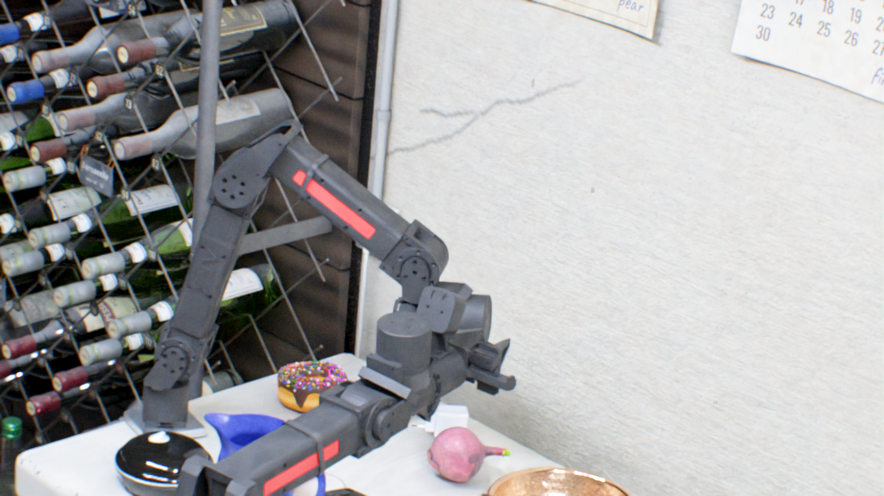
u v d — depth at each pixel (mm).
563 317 2918
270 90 3166
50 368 3453
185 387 2781
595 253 2850
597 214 2834
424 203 3080
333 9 3064
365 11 3030
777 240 2620
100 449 2747
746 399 2708
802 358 2629
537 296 2947
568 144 2848
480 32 2927
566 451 2965
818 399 2624
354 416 2275
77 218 3251
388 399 2307
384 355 2334
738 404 2719
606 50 2766
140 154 3009
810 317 2607
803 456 2659
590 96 2802
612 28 2751
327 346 3226
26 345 3338
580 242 2867
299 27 3112
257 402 2919
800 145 2566
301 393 2877
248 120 3104
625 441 2877
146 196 3320
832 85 2515
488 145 2960
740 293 2680
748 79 2605
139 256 3156
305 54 3129
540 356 2966
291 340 3288
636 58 2731
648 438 2845
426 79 3024
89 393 3298
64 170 3238
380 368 2334
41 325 3590
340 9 3053
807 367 2626
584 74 2802
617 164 2791
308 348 3203
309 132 3157
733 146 2642
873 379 2556
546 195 2897
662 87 2709
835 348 2588
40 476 2682
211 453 2765
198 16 3010
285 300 3279
